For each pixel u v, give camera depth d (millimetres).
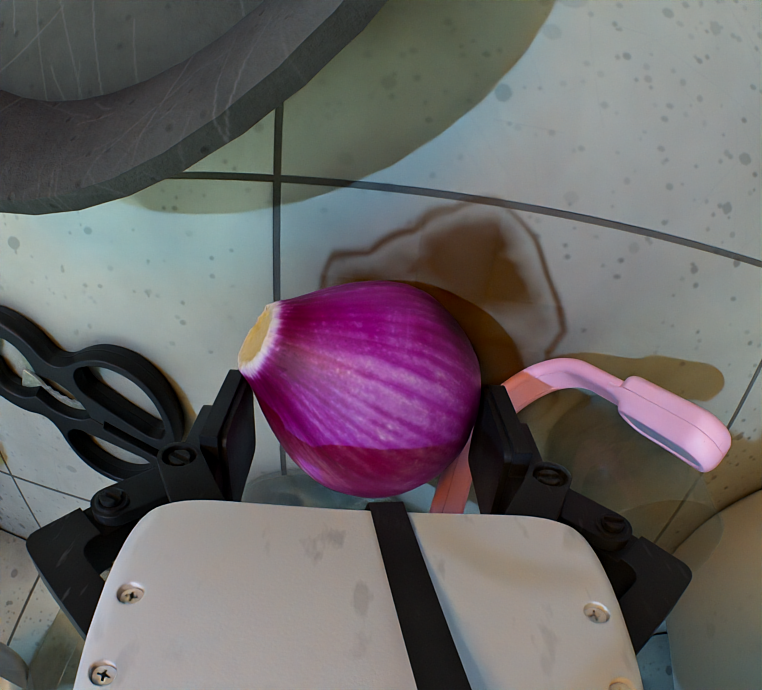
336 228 173
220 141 109
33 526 324
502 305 182
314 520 103
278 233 176
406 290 163
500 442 144
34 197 115
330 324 148
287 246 178
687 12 114
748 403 195
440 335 152
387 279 181
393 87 144
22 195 115
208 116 102
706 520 242
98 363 202
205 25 116
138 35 118
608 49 127
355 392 143
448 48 135
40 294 200
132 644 69
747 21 109
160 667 65
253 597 81
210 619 75
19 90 126
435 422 147
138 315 201
